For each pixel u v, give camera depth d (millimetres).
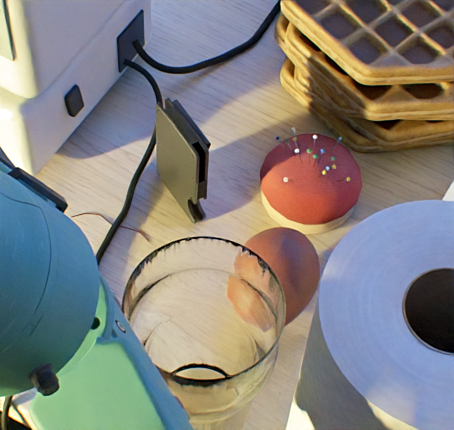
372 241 526
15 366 435
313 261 730
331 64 799
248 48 894
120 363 484
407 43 786
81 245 461
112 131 843
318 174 775
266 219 805
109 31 799
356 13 804
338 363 491
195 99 863
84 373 488
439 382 488
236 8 917
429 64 777
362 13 805
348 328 501
